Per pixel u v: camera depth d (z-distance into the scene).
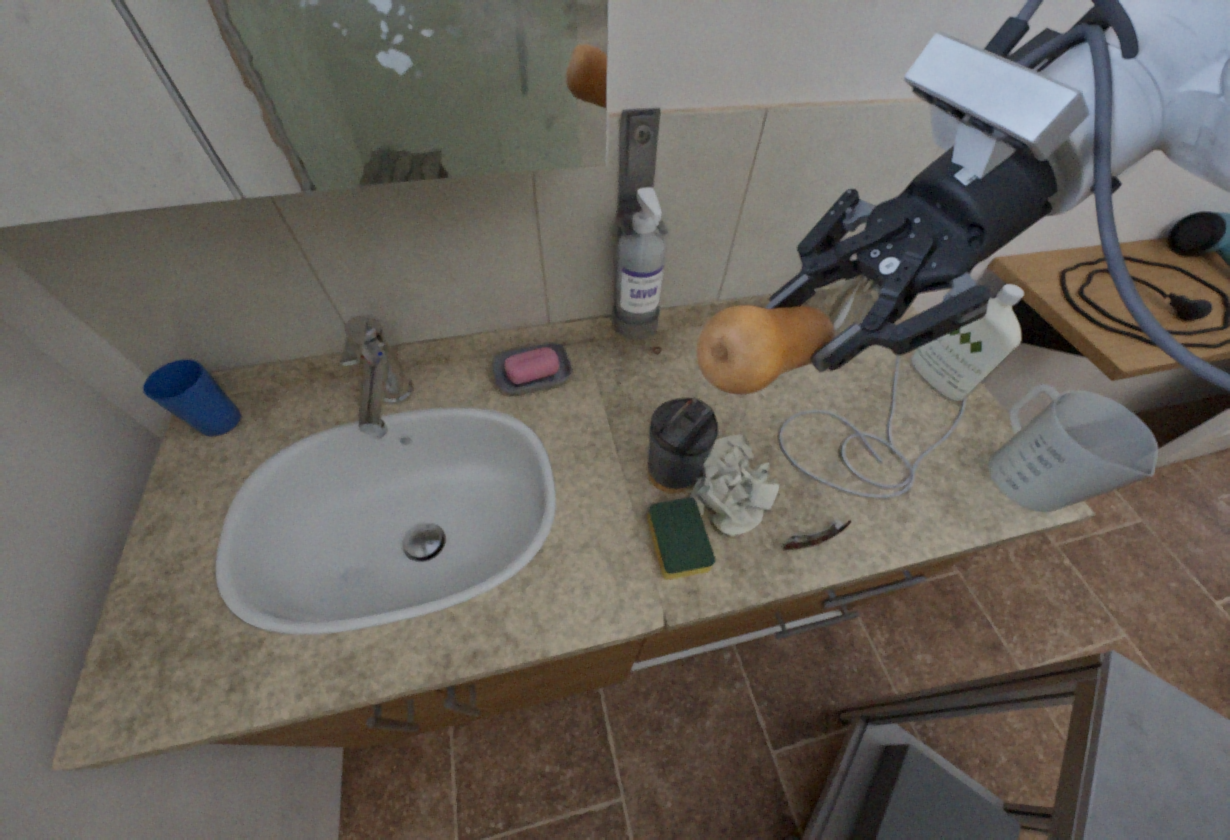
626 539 0.611
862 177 0.677
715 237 0.704
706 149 0.591
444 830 1.087
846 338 0.319
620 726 1.222
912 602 1.433
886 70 0.571
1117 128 0.248
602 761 1.177
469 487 0.796
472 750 1.180
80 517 0.616
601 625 0.548
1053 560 1.526
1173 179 0.841
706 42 0.505
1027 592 1.461
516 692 0.901
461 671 0.515
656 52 0.502
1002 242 0.291
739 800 1.139
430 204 0.566
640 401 0.744
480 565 0.722
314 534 0.725
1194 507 1.661
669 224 0.668
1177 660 1.353
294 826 0.928
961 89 0.239
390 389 0.703
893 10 0.518
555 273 0.690
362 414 0.587
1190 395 1.908
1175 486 1.711
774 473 0.676
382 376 0.637
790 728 1.231
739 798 1.142
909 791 0.956
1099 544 1.564
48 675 0.540
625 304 0.681
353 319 0.619
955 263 0.292
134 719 0.475
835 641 1.361
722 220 0.683
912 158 0.670
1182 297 0.807
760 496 0.617
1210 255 0.946
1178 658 1.357
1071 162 0.262
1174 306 0.818
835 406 0.752
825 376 0.789
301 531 0.711
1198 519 1.633
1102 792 0.498
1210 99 0.233
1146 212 0.900
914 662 1.334
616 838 1.090
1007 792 1.160
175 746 0.468
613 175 0.591
